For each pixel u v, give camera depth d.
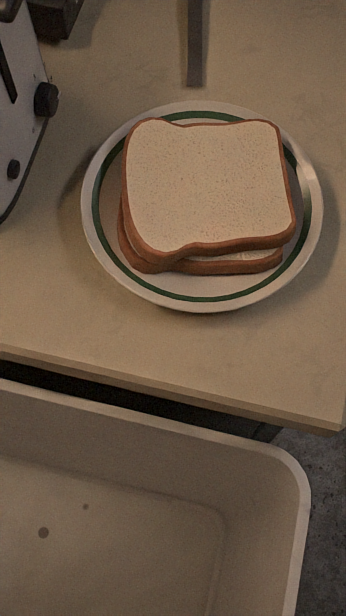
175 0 0.527
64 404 0.453
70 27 0.496
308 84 0.496
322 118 0.484
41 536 0.709
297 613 1.178
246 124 0.443
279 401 0.401
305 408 0.399
